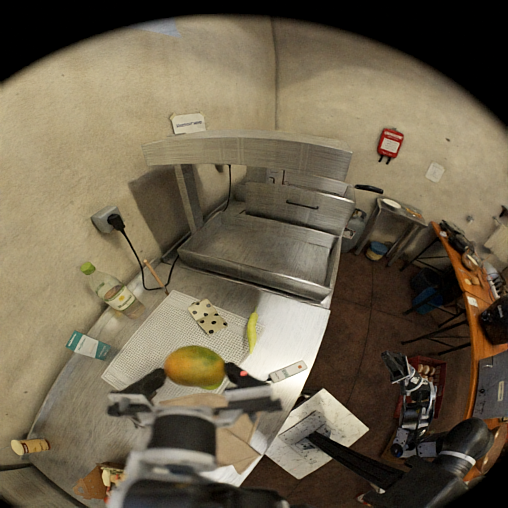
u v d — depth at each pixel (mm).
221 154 309
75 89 116
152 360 526
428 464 93
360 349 1300
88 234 450
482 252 1024
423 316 1397
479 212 765
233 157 308
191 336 570
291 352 527
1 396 248
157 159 359
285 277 604
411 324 1367
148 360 526
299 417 700
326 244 779
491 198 554
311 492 597
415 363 1033
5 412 242
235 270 681
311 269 722
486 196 587
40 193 264
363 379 1149
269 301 635
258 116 842
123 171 432
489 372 326
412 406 282
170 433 107
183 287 685
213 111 534
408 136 677
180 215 793
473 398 334
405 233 1482
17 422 273
